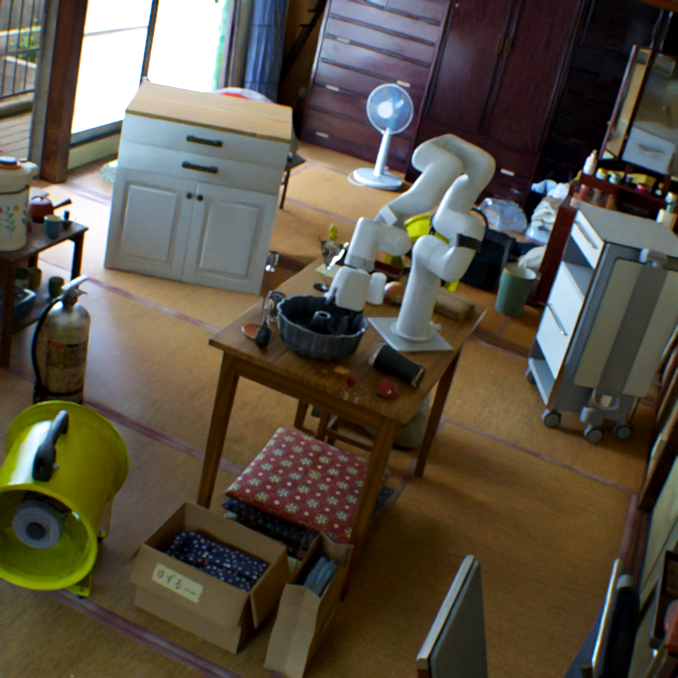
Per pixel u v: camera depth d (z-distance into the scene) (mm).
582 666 1450
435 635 1658
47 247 3532
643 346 3829
